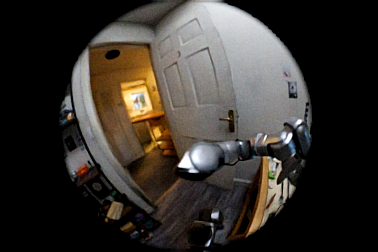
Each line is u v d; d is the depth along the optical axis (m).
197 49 0.531
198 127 0.845
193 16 0.378
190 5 0.371
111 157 0.566
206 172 0.155
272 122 0.508
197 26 0.429
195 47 0.531
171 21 0.581
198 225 0.206
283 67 0.293
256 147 0.184
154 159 2.023
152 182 1.354
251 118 0.620
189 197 0.992
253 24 0.254
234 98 0.543
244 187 0.873
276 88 0.402
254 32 0.295
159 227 0.591
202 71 0.601
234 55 0.495
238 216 0.549
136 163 1.971
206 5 0.317
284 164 0.118
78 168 0.306
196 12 0.343
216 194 0.936
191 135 0.946
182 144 1.113
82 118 0.385
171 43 0.626
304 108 0.266
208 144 0.198
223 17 0.344
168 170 1.597
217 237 0.391
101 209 0.309
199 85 0.668
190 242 0.150
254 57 0.411
